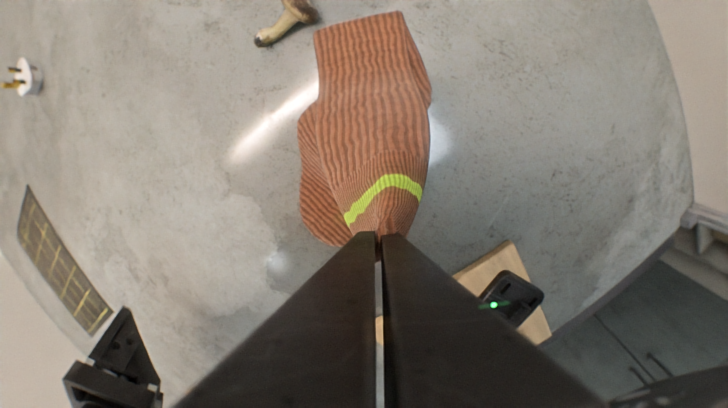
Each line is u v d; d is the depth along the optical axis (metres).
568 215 0.235
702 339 0.487
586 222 0.237
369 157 0.129
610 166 0.216
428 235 0.248
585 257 0.250
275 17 0.191
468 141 0.219
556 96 0.200
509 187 0.230
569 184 0.225
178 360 0.344
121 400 0.115
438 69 0.202
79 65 0.198
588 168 0.219
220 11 0.188
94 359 0.130
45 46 0.187
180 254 0.270
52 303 0.353
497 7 0.179
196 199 0.247
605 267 0.254
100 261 0.289
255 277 0.272
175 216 0.255
